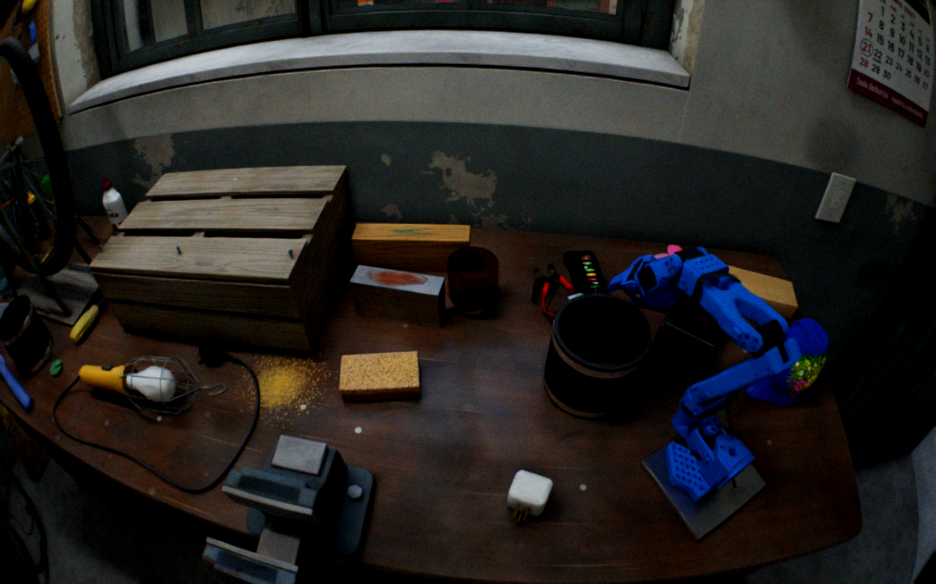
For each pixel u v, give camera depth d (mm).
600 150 802
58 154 527
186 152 872
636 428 614
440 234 810
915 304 753
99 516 1146
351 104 789
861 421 1059
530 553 489
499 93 755
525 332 745
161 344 703
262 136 840
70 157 884
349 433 608
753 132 729
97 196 971
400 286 717
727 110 712
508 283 826
